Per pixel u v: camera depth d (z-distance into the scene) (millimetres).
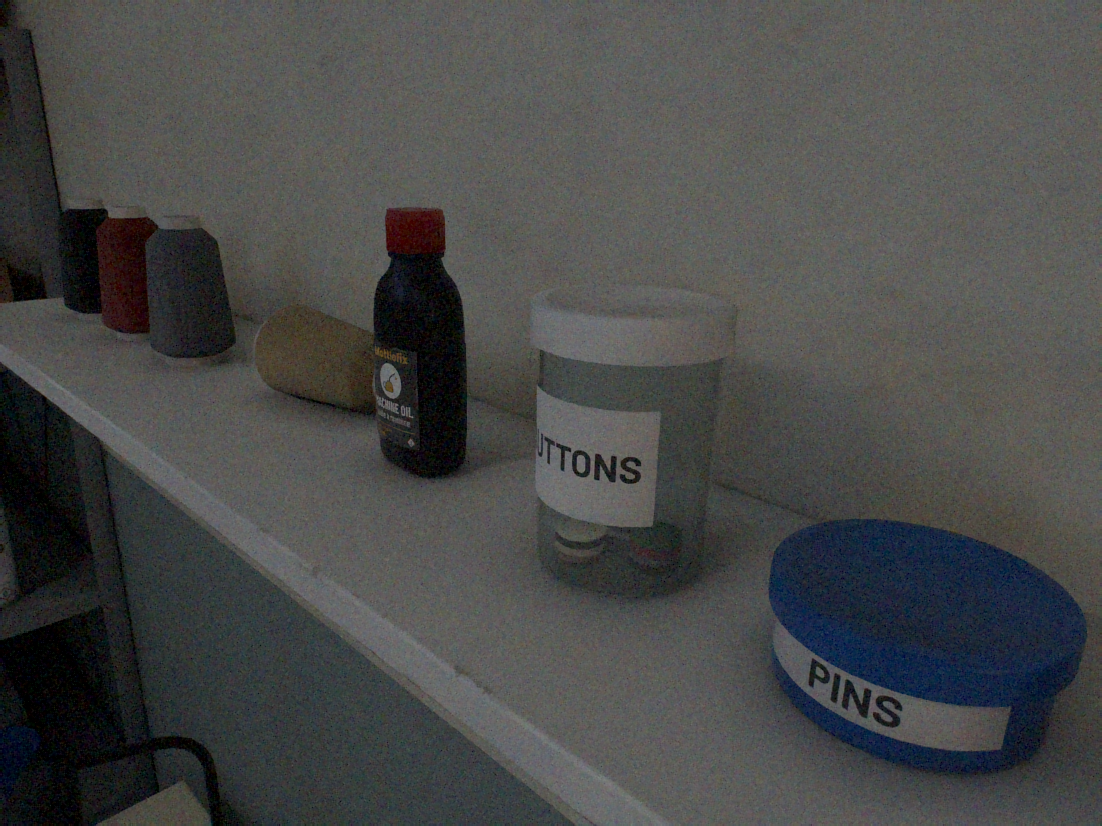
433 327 383
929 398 335
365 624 299
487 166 496
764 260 375
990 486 325
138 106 867
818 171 348
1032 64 285
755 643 281
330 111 606
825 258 354
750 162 370
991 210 303
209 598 1045
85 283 735
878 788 218
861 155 333
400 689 723
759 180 368
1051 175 288
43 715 1631
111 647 1346
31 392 1530
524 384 515
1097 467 297
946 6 300
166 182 857
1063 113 281
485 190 502
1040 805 213
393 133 557
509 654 271
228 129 730
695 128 386
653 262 421
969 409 324
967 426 326
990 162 300
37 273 1314
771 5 347
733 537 358
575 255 459
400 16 525
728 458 413
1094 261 284
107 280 661
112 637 1343
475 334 539
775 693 255
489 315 525
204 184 791
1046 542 314
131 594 1321
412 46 523
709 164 385
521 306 501
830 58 334
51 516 1565
